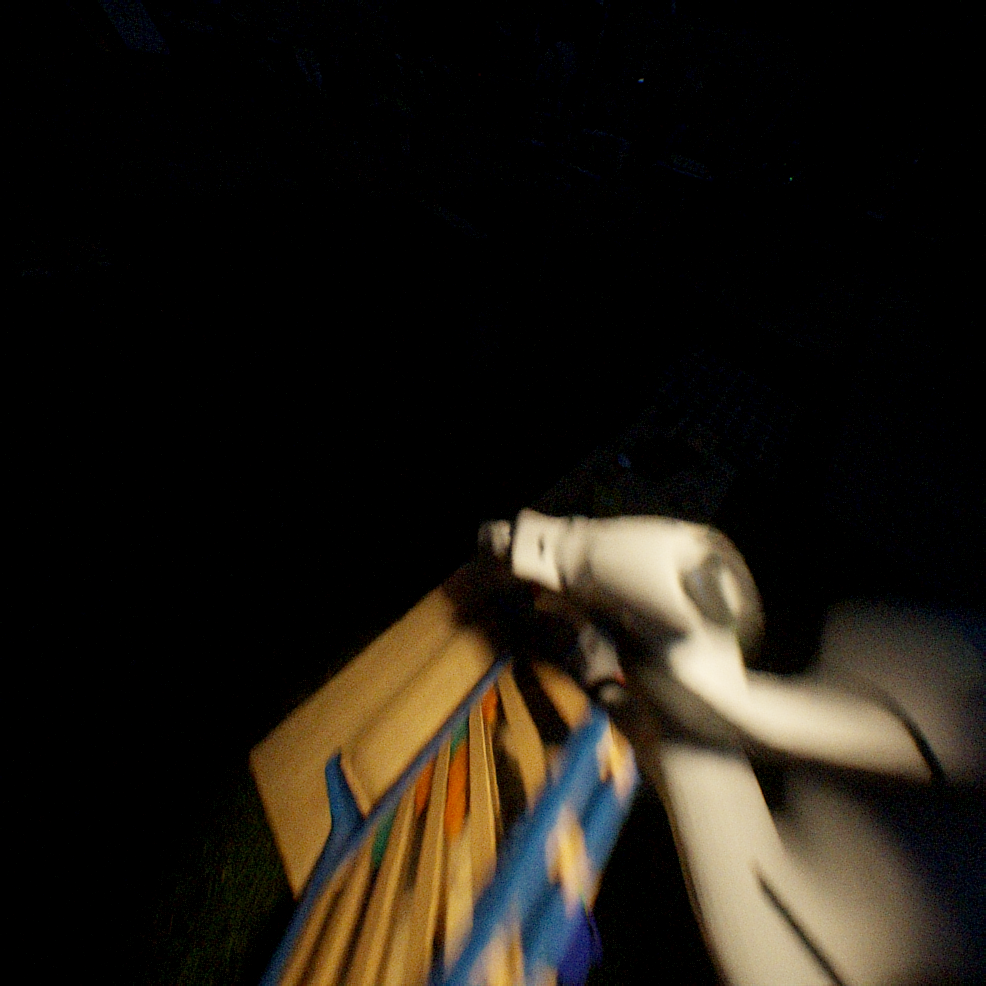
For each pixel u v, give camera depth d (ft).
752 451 6.296
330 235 5.600
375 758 1.490
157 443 4.099
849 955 0.618
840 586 4.762
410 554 3.857
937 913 0.606
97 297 4.533
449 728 1.283
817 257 9.099
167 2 12.754
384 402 5.262
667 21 18.840
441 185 5.700
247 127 10.476
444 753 1.148
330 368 5.501
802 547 5.078
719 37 17.684
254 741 2.683
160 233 7.023
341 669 3.077
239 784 2.518
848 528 5.526
